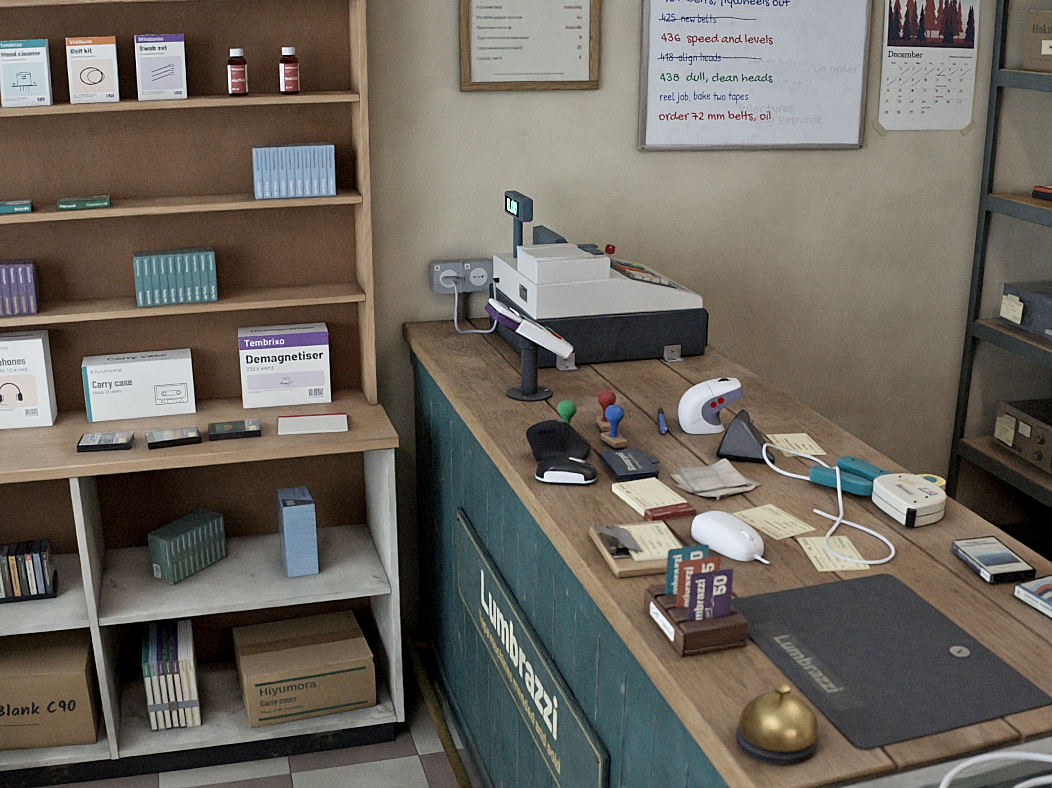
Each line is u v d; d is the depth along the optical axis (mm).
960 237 3138
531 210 2533
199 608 2474
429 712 2593
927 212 3085
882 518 1697
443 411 2507
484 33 2620
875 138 2975
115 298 2554
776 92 2851
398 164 2665
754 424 2094
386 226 2701
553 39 2667
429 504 2764
